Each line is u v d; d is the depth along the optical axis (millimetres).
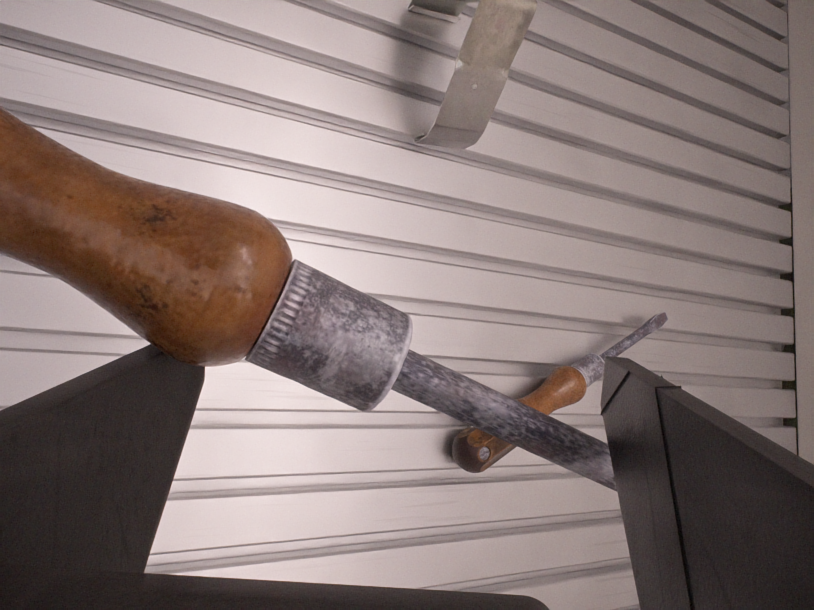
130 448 88
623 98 496
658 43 525
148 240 86
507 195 428
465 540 388
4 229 84
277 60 351
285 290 94
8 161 83
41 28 293
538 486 421
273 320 93
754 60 610
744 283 558
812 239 587
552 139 470
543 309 436
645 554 95
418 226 389
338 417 365
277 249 94
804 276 590
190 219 88
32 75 289
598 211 472
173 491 316
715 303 554
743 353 549
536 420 113
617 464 109
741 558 69
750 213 572
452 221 403
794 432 579
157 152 314
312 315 95
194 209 90
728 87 570
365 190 386
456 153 418
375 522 358
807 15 614
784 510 63
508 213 432
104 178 89
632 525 101
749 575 68
